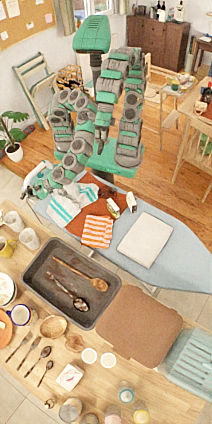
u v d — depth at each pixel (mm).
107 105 737
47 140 2739
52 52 2468
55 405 733
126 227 1150
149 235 1103
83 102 939
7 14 1658
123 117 1129
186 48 3347
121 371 805
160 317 720
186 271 1032
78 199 1205
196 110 1827
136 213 1188
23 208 2258
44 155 2610
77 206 1189
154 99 2208
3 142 2169
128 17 3080
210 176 2408
